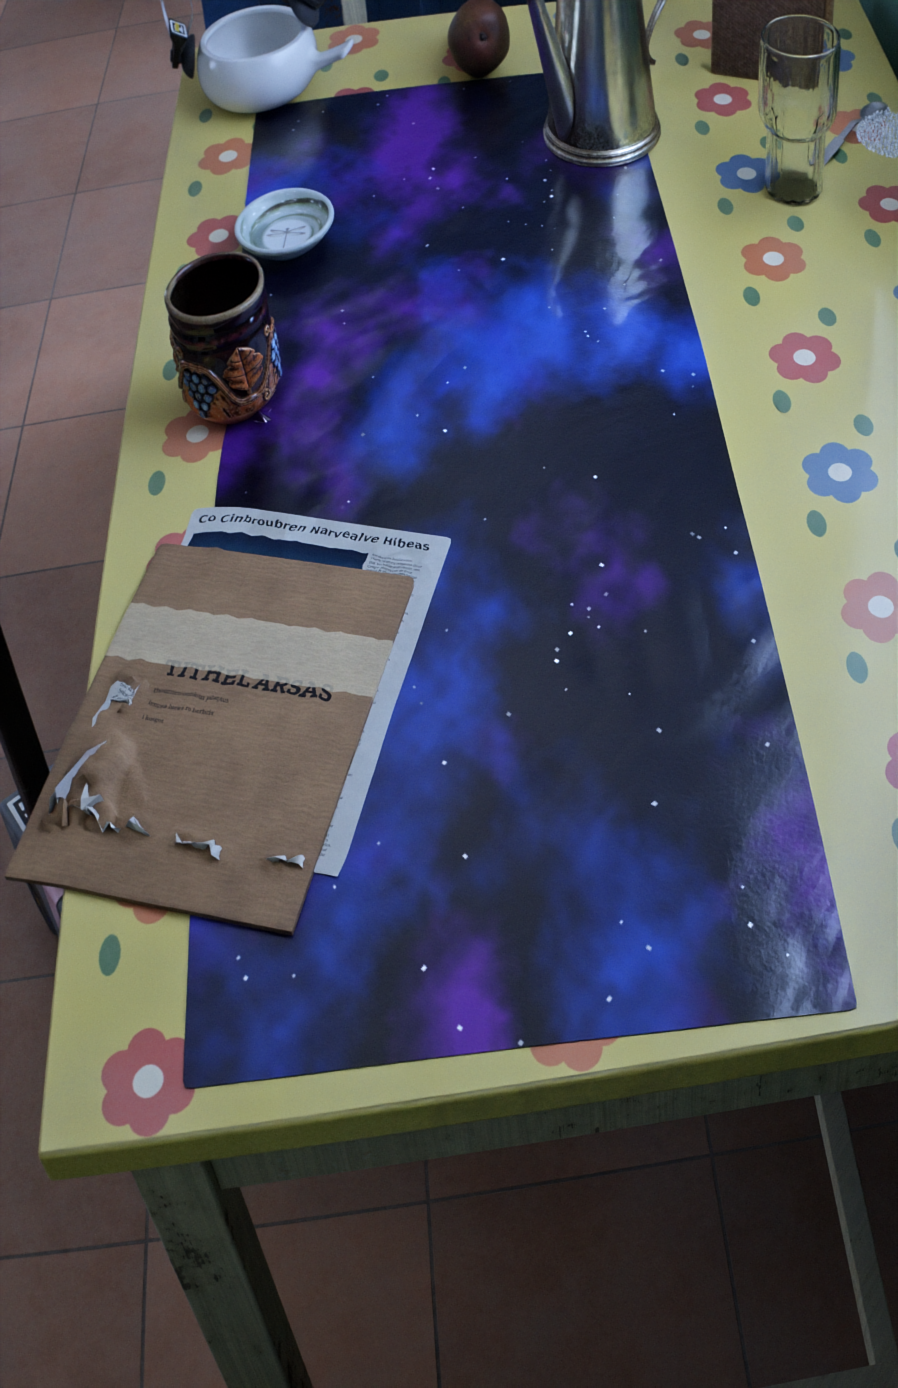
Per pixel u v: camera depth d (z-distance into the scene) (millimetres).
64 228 2849
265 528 1175
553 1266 1654
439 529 1175
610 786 1030
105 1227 1664
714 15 1560
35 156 3021
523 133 1525
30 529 2337
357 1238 1668
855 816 1018
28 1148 1717
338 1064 904
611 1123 1020
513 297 1354
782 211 1443
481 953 951
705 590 1139
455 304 1348
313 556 1156
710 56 1627
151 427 1251
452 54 1573
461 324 1330
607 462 1222
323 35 1663
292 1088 895
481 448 1231
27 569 2283
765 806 1021
